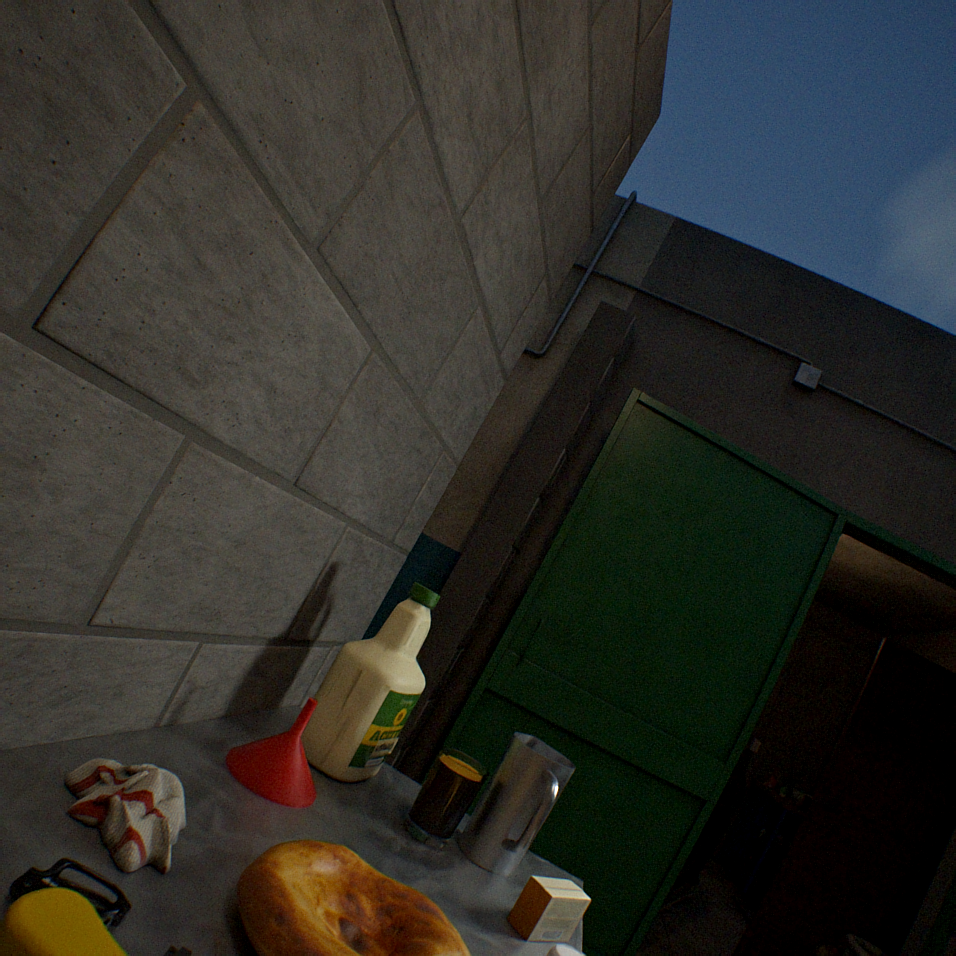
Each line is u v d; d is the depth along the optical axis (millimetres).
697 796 2049
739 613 2149
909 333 2402
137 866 438
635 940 1951
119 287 404
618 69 1037
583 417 2320
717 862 5519
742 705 2102
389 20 506
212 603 687
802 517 2210
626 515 2186
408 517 1139
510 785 815
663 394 2492
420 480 1111
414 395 933
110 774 491
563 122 941
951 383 2326
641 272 2639
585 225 1291
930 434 2292
